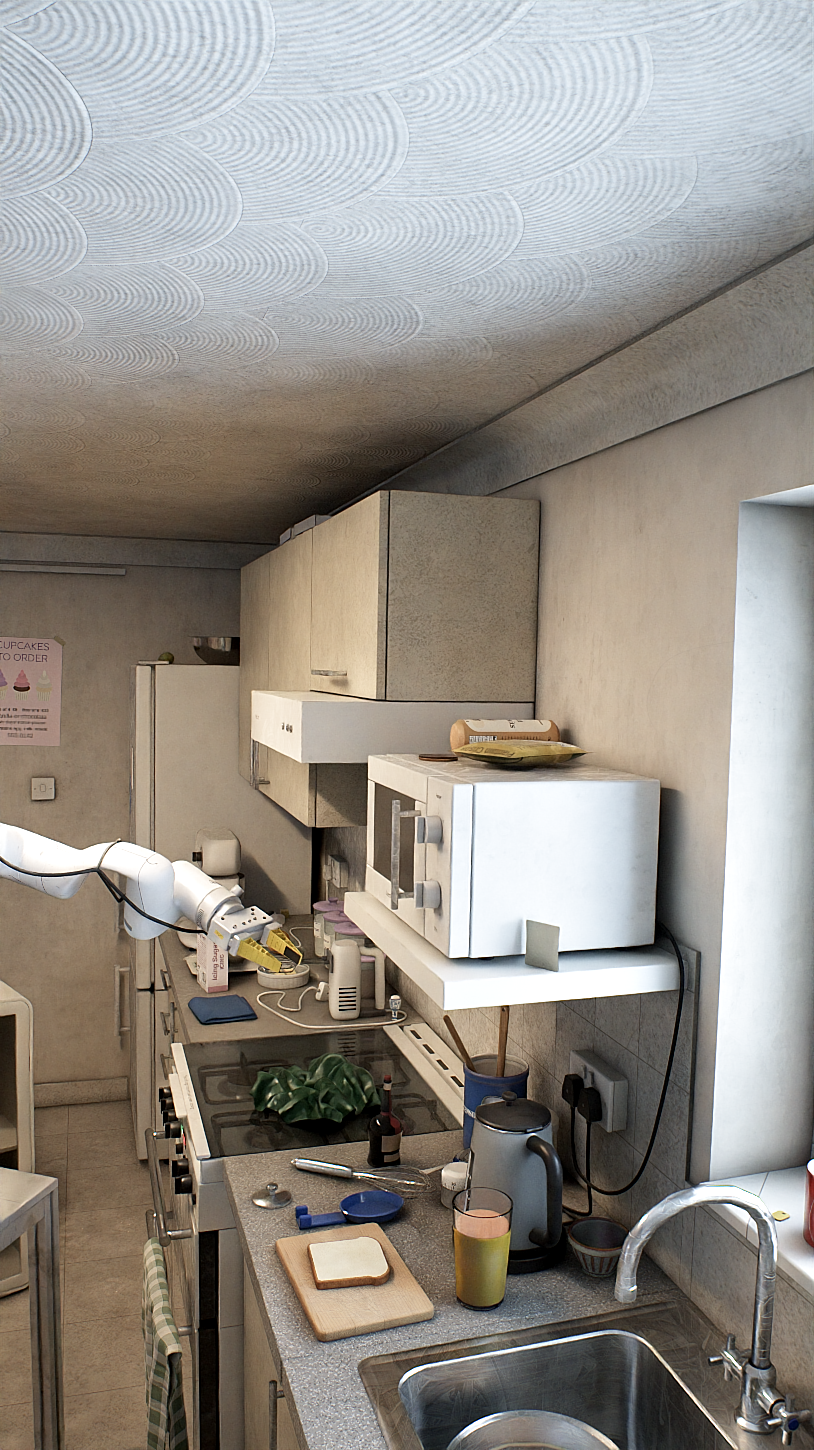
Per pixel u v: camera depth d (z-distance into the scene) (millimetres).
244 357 1611
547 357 1579
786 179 970
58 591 4088
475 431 2076
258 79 821
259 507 3224
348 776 2559
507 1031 1961
